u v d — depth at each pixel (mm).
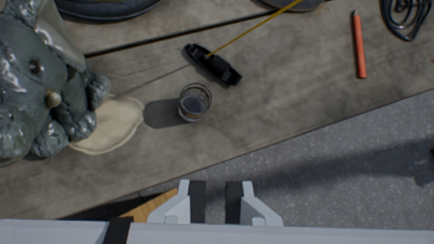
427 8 650
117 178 469
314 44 582
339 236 123
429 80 609
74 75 395
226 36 554
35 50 295
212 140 507
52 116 435
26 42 288
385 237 123
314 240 121
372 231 127
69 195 452
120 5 529
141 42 529
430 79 610
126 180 470
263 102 538
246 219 161
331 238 122
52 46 323
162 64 521
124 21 527
